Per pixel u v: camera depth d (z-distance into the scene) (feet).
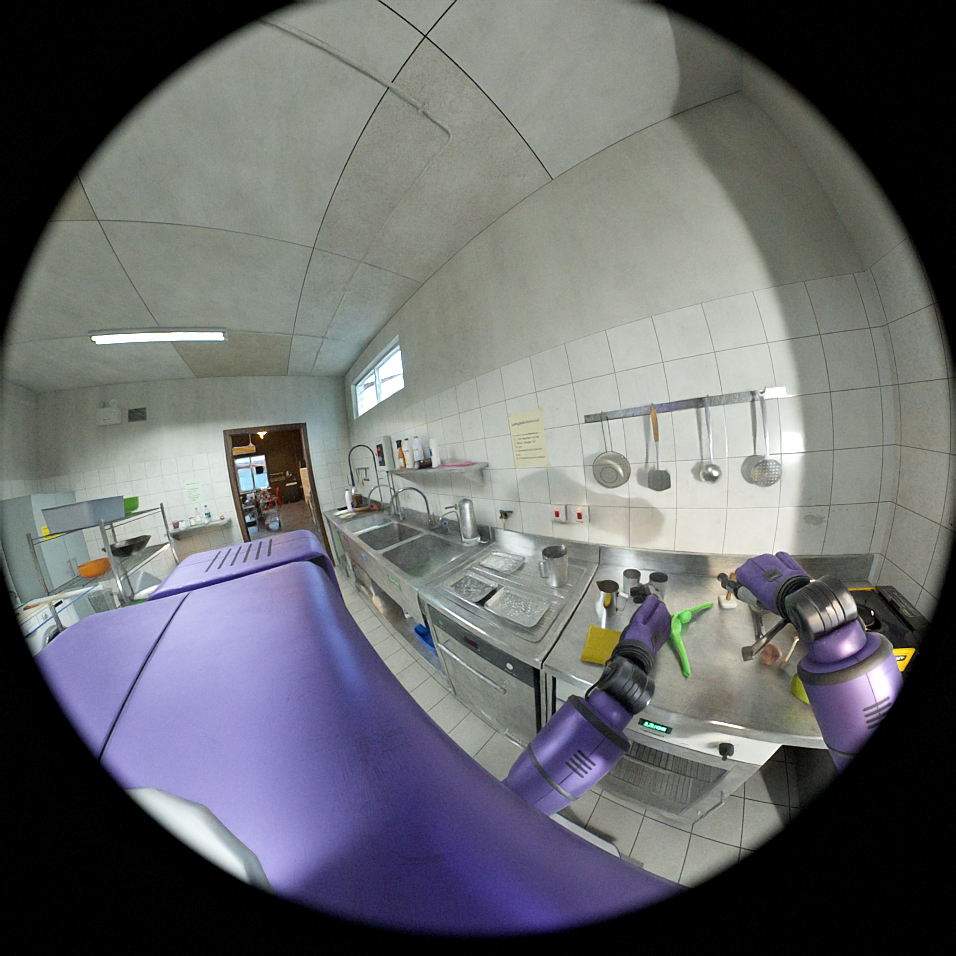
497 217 3.437
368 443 9.186
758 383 1.580
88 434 2.614
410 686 3.665
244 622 0.234
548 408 3.574
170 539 2.959
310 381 9.583
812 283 0.867
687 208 1.541
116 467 3.465
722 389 1.885
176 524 4.887
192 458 5.762
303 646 0.212
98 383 2.754
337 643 0.233
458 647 2.820
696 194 1.391
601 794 1.242
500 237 3.543
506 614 2.528
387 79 0.865
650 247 2.036
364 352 8.521
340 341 7.314
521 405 3.918
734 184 1.027
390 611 5.748
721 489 2.009
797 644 0.731
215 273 2.642
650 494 2.653
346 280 4.463
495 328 4.028
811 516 1.220
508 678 2.153
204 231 1.758
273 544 0.778
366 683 0.177
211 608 0.246
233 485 6.903
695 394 2.118
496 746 2.308
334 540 9.749
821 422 1.110
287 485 29.933
